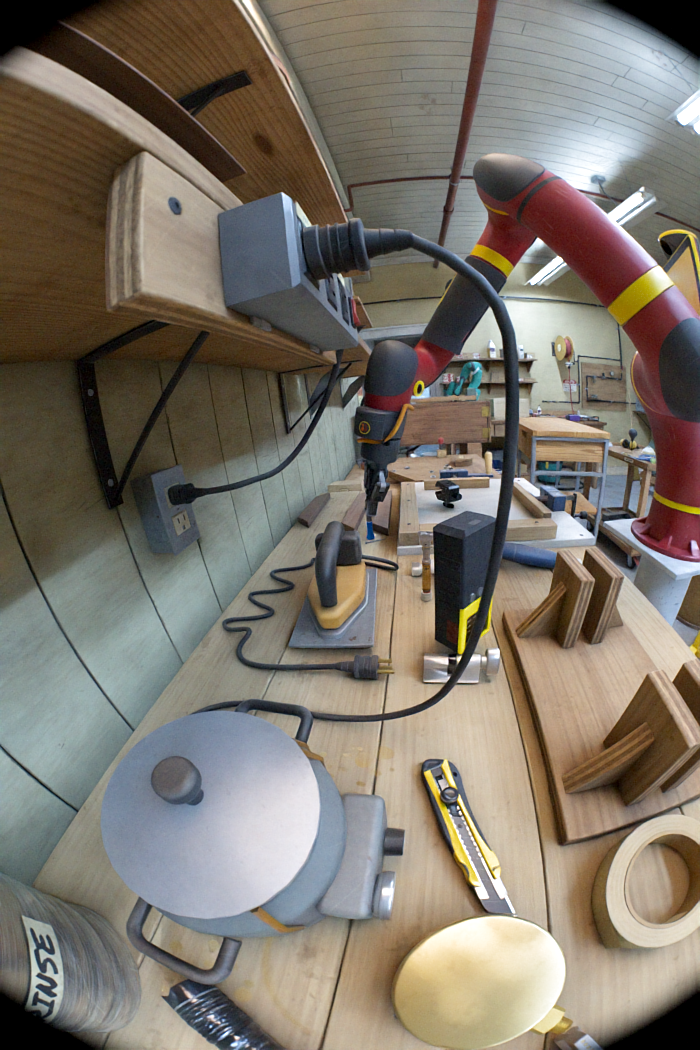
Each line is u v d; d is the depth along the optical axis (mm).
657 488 440
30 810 126
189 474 474
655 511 446
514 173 228
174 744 154
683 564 367
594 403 3558
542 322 3318
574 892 89
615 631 305
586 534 549
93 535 292
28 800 130
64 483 253
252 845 99
